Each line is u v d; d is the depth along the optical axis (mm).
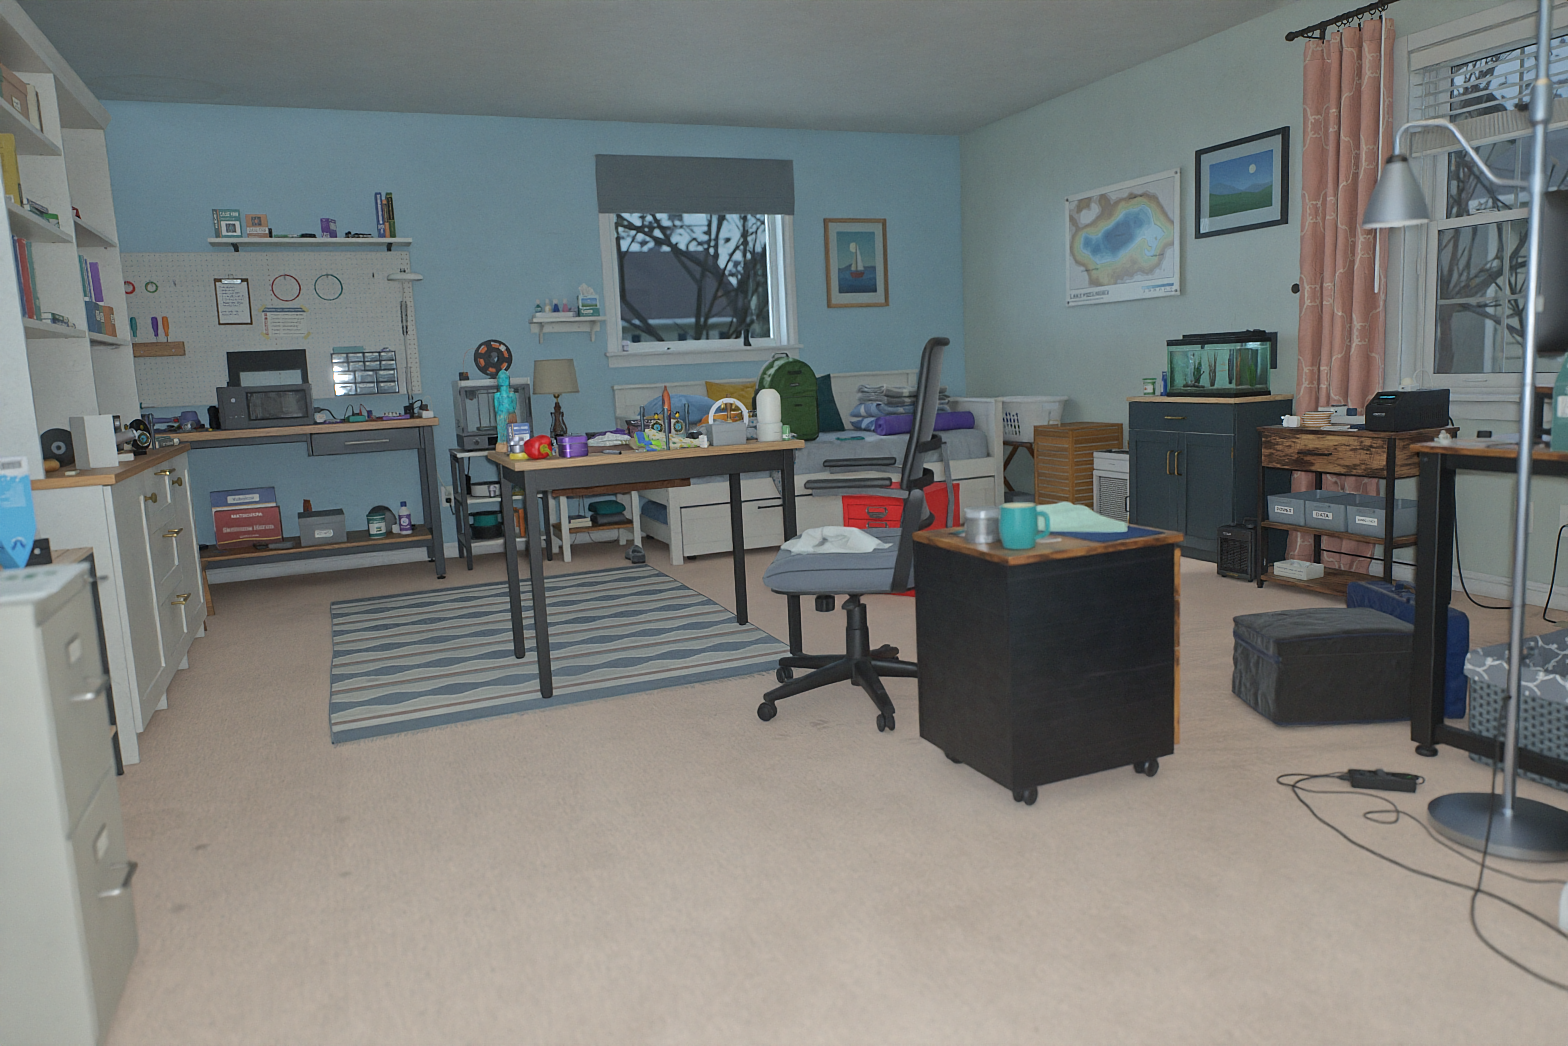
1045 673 2300
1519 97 3812
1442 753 2558
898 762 2667
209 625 4598
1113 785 2464
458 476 6021
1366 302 4254
